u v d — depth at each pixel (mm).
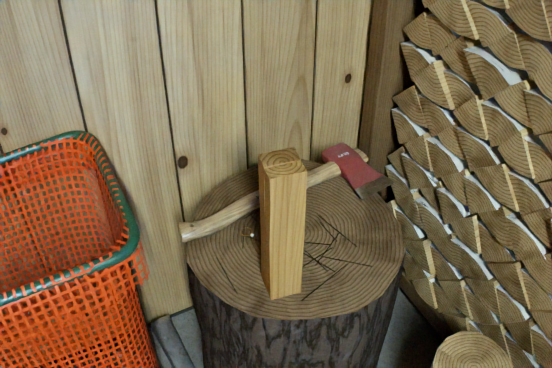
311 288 954
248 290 950
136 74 971
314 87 1190
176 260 1298
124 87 975
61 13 843
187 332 1379
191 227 1016
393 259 997
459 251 1163
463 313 1206
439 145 1124
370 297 940
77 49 889
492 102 976
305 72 1150
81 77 922
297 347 965
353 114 1288
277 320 913
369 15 1137
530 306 1017
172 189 1167
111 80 954
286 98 1168
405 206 1301
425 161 1170
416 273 1335
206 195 1104
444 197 1154
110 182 853
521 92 887
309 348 967
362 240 1028
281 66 1112
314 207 1084
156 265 1276
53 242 1097
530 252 971
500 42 888
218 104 1095
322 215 1070
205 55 1015
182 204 1212
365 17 1135
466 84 1002
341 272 977
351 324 939
